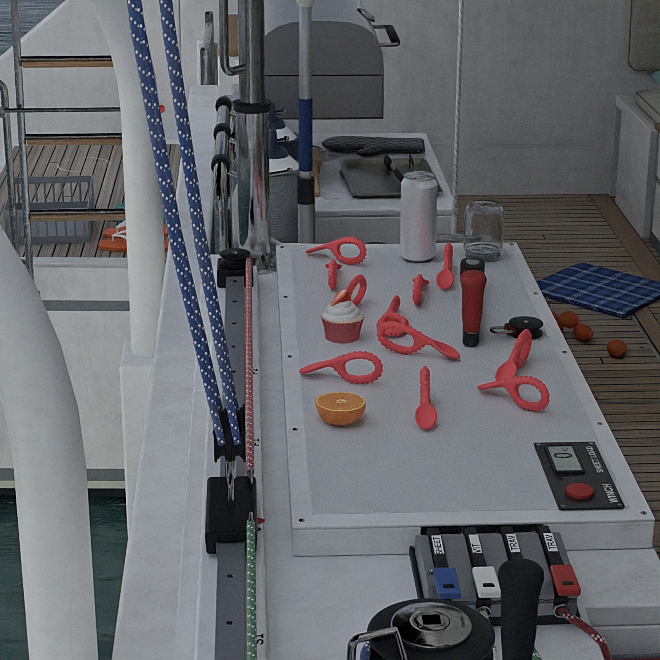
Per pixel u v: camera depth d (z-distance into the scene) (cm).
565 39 595.4
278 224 337.3
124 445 388.4
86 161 659.9
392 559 196.2
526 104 604.1
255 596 173.2
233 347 246.6
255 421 226.6
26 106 681.7
